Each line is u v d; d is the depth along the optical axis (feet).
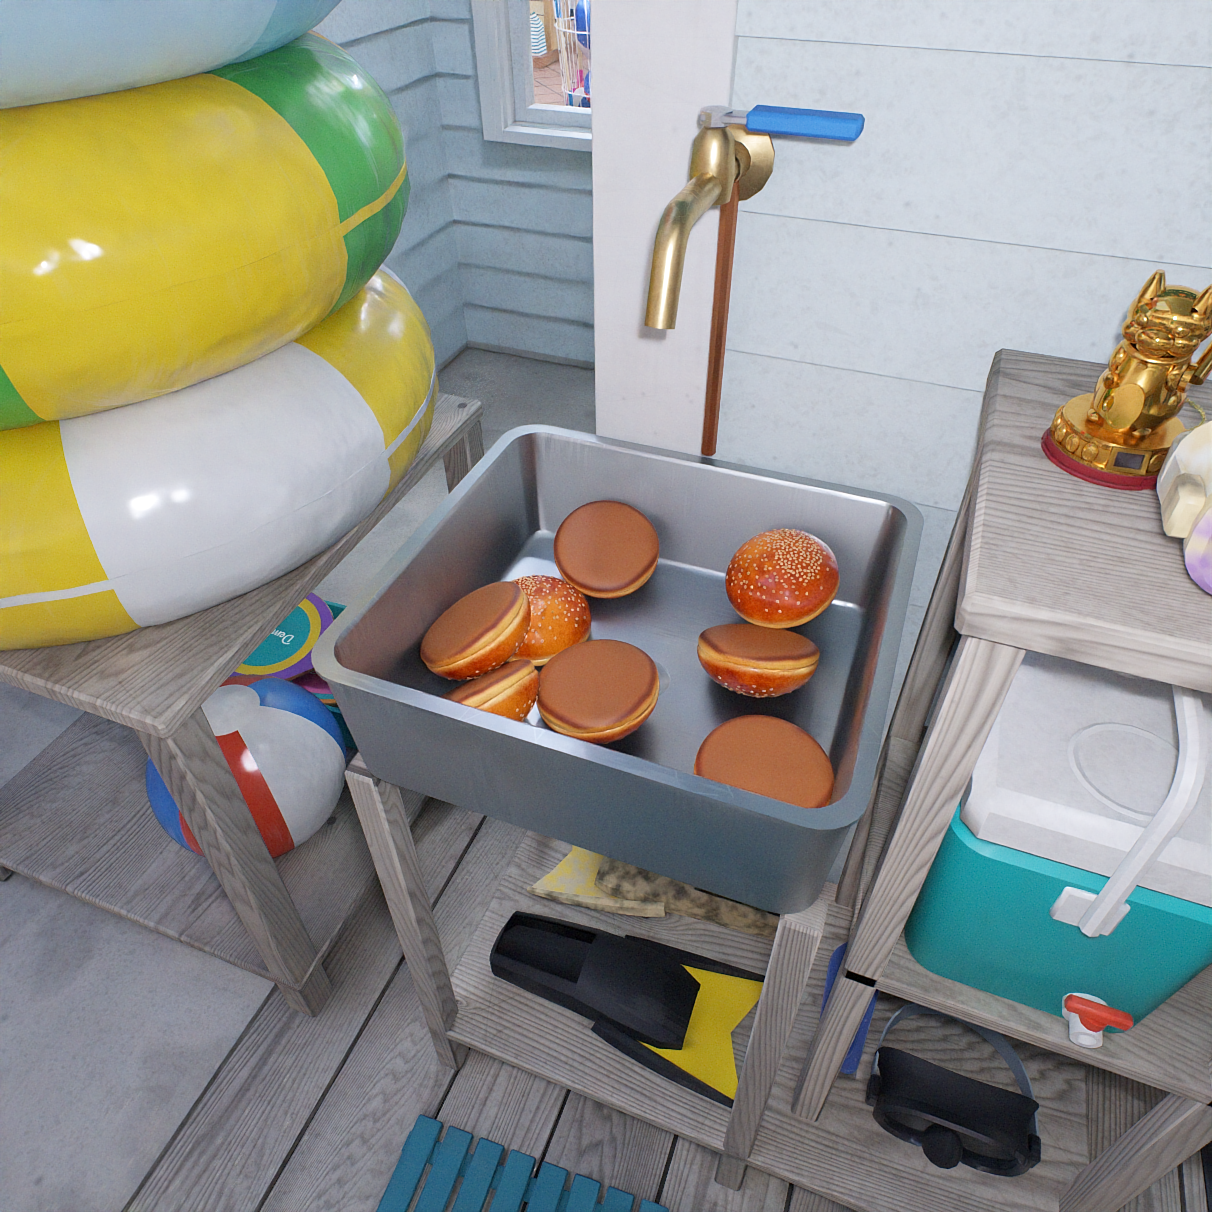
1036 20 1.791
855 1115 3.137
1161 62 1.757
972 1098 2.917
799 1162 3.027
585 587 2.687
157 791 3.536
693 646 2.628
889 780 2.870
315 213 2.276
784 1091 3.197
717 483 2.676
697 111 2.111
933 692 2.820
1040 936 2.085
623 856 2.088
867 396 2.452
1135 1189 2.590
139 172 1.963
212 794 2.762
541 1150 3.404
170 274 2.031
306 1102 3.531
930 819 1.903
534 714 2.429
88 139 1.932
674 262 1.791
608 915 3.711
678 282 1.817
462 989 3.477
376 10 6.167
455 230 7.833
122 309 1.999
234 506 2.443
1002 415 1.915
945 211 2.069
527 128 6.972
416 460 3.466
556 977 3.304
